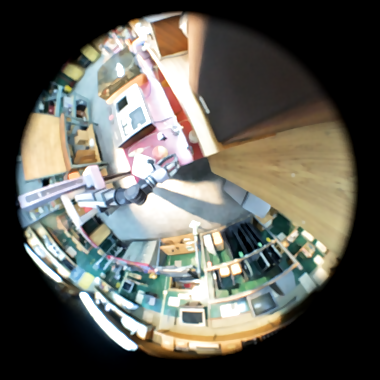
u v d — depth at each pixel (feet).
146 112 0.933
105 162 3.875
